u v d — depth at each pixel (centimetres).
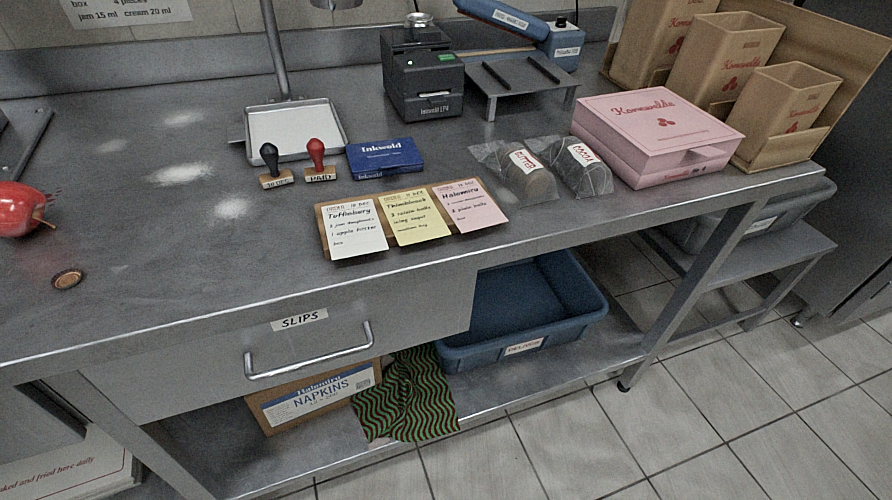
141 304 51.5
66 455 95.3
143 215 62.6
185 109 85.2
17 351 46.4
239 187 68.3
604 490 122.2
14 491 89.9
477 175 73.4
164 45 87.9
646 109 78.5
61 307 50.7
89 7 81.6
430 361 121.7
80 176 68.5
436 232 59.3
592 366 123.1
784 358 156.0
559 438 132.1
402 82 79.2
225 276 55.1
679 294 110.4
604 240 197.1
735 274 120.8
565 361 123.8
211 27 90.7
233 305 51.9
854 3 126.0
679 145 69.8
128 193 66.0
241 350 60.0
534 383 118.5
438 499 118.7
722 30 76.4
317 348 65.8
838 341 162.4
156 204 64.5
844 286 144.2
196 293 53.0
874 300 137.3
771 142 73.0
